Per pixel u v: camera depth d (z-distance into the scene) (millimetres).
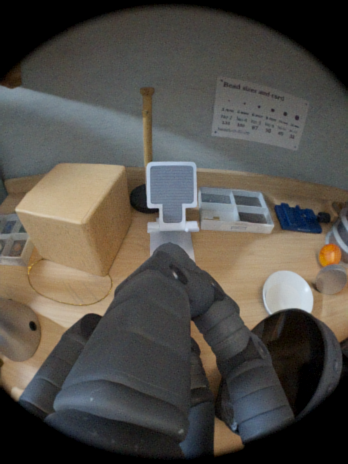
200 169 409
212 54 254
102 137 381
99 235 239
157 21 202
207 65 272
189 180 271
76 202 225
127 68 277
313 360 81
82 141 384
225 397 130
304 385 74
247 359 63
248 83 289
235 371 60
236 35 215
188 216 372
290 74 256
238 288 275
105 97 317
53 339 211
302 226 344
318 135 346
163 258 57
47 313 235
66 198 231
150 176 267
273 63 247
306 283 251
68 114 334
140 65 274
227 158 419
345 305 238
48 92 287
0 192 408
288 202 416
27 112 309
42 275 276
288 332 119
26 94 276
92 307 250
